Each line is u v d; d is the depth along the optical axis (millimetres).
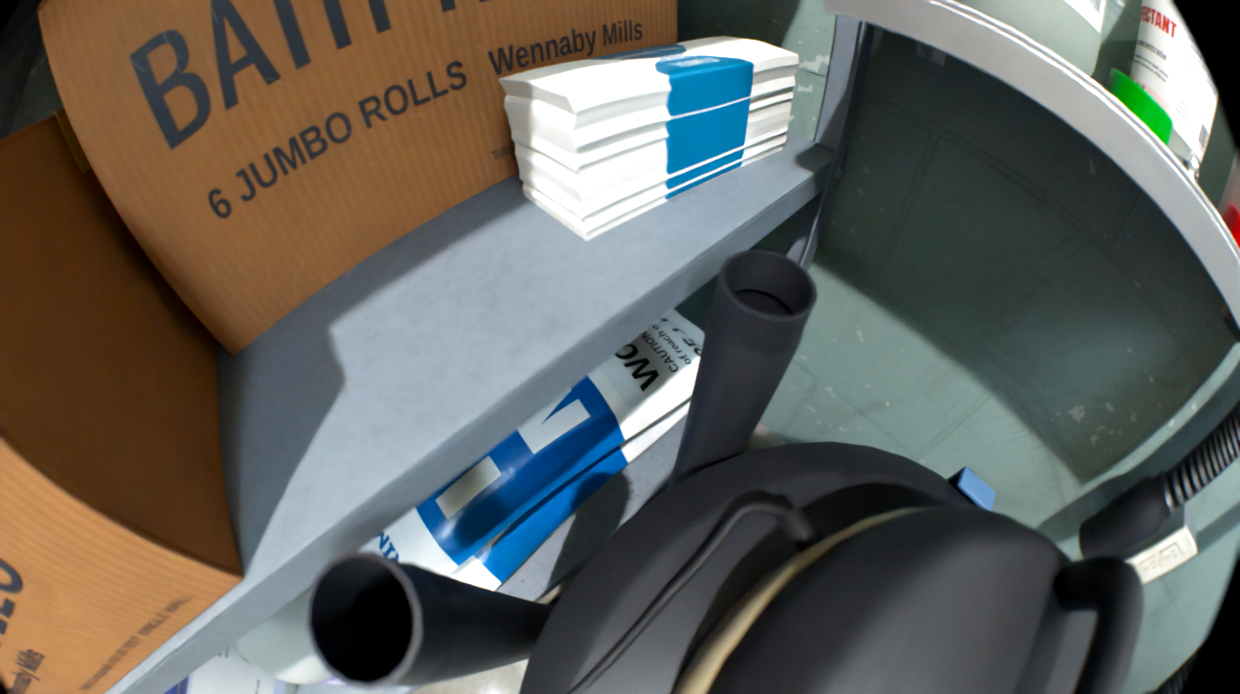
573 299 215
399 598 185
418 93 216
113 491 71
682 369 502
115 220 120
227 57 117
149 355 131
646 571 221
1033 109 151
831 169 311
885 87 261
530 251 245
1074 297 189
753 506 204
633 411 471
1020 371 274
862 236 381
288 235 208
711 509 243
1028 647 62
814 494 235
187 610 102
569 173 219
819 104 328
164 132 111
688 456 351
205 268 172
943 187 271
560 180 229
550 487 441
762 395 242
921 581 96
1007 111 175
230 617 119
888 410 472
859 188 351
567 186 227
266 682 320
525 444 425
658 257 231
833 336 495
